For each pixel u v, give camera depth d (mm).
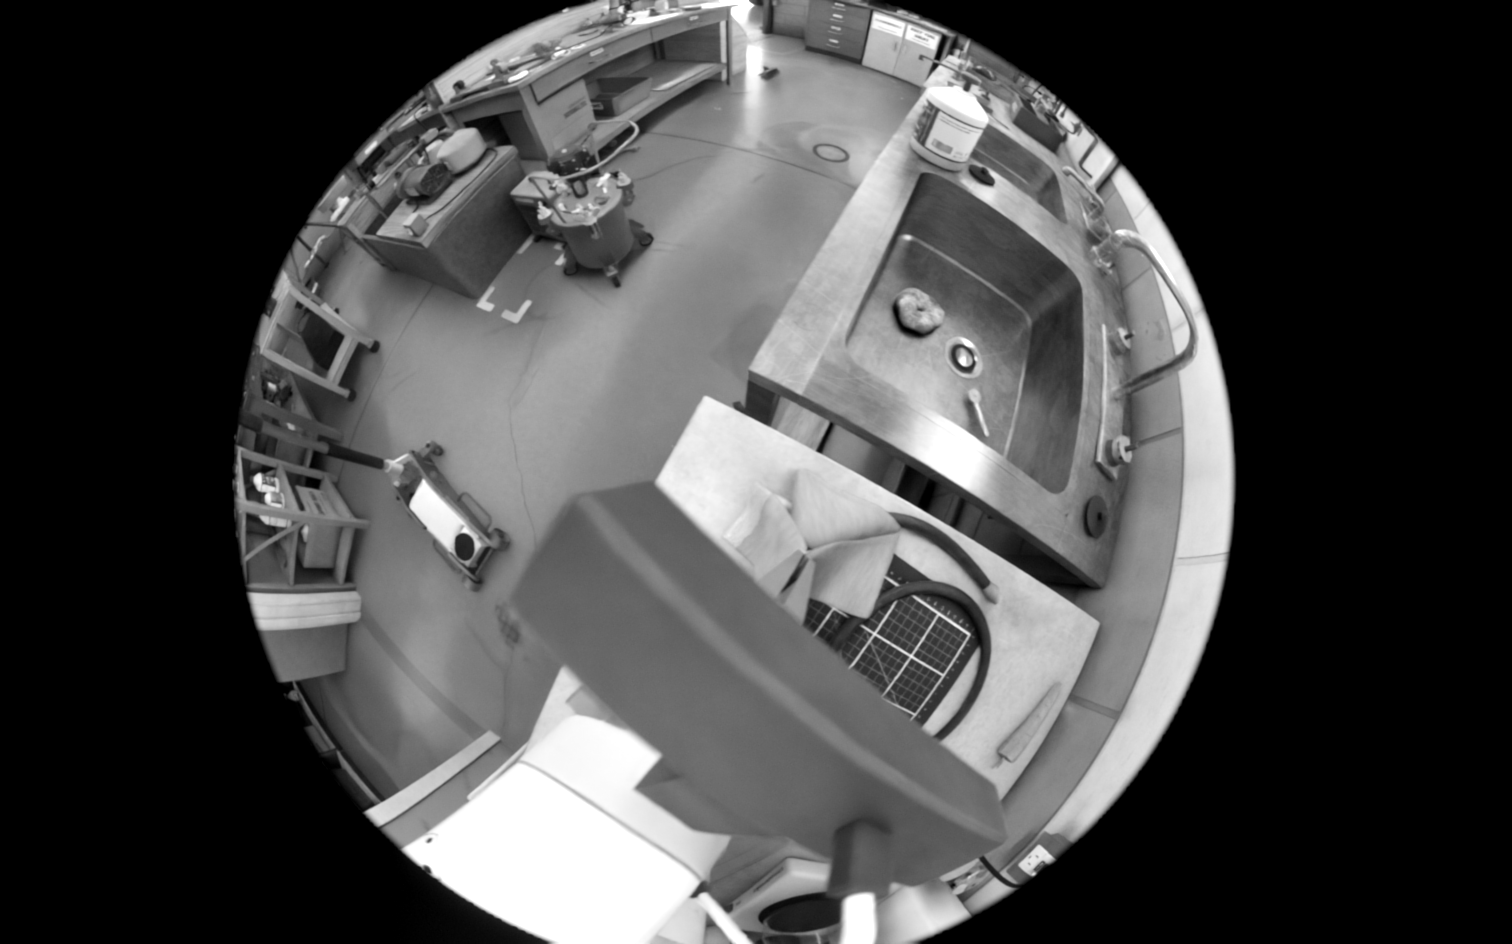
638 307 1363
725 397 1311
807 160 1494
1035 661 333
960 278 618
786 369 401
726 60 1407
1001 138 534
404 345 1371
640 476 1275
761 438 370
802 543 291
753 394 464
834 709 55
